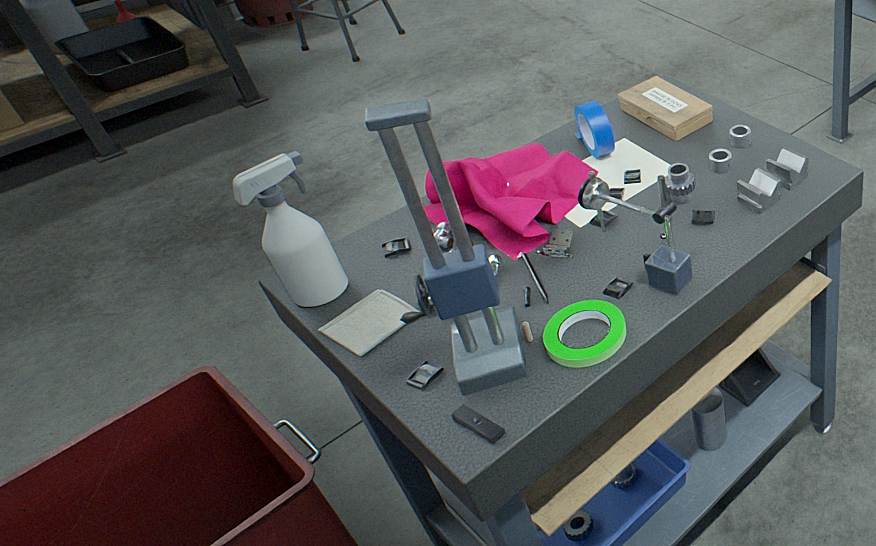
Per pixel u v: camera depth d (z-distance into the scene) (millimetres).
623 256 1427
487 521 1251
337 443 2098
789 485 2059
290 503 1460
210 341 2342
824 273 1796
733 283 1421
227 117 3233
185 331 2368
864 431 2197
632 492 1804
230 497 1805
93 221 2721
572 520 1726
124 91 2998
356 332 1256
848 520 1991
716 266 1417
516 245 1435
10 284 2482
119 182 2887
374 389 1182
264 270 2576
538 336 1275
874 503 2030
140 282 2512
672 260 1341
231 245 2659
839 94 3159
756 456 1894
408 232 1452
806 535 1956
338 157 3058
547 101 3429
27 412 2131
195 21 3846
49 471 1486
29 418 2117
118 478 1591
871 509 2017
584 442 1431
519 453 1136
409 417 1147
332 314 1292
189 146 3072
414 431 1130
